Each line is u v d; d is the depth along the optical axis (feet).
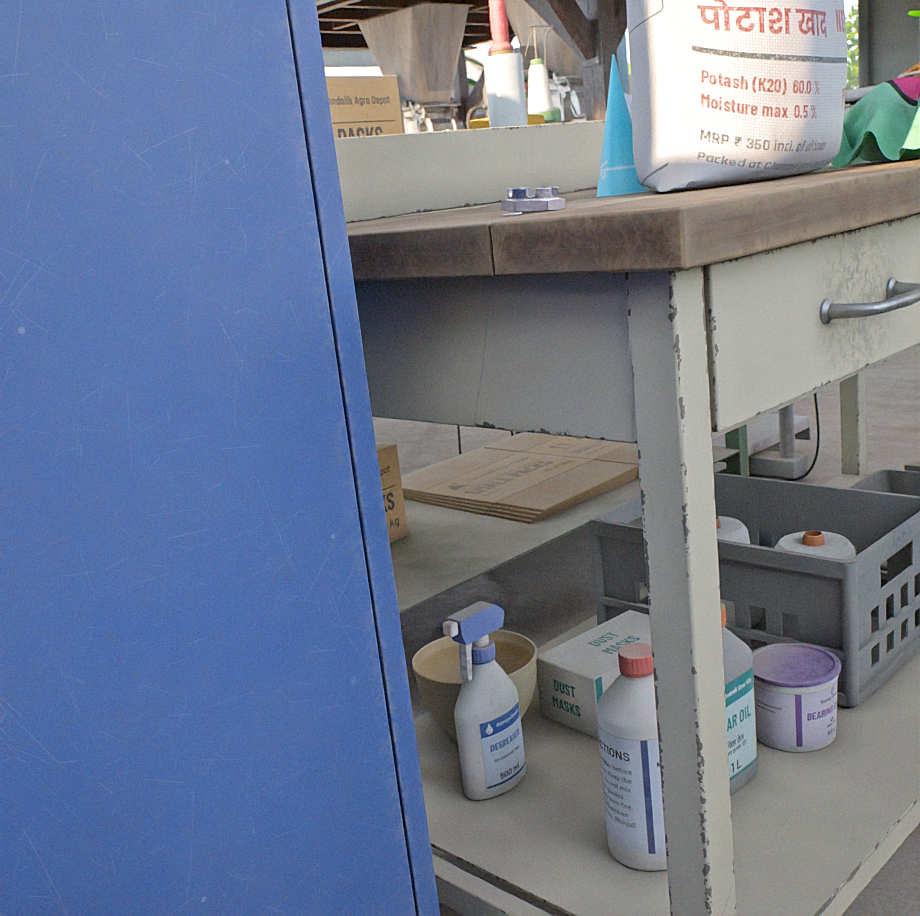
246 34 2.323
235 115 2.324
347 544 2.680
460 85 34.155
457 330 2.907
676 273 2.368
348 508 2.670
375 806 2.845
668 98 3.166
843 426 7.429
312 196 2.493
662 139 3.211
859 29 25.186
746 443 8.506
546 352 2.705
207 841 2.473
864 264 3.025
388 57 27.825
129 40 2.135
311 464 2.573
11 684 2.103
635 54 3.265
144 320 2.223
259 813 2.572
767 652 4.311
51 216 2.061
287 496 2.532
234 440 2.410
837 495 5.127
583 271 2.404
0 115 1.974
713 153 3.121
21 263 2.030
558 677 4.481
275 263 2.438
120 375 2.197
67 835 2.222
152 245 2.218
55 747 2.182
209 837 2.476
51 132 2.044
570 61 24.427
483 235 2.583
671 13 3.086
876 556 4.341
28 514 2.091
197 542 2.370
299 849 2.673
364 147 4.287
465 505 7.673
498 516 7.440
